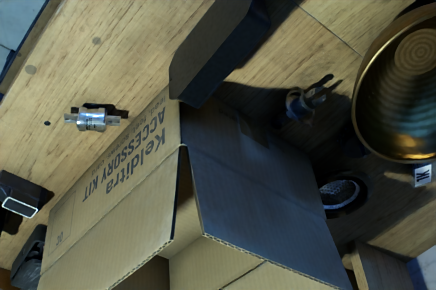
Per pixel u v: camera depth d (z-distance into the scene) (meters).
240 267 0.663
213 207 0.425
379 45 0.453
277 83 0.570
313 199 0.589
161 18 0.497
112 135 0.607
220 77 0.457
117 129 0.601
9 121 0.576
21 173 0.642
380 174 0.705
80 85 0.548
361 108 0.549
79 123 0.551
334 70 0.562
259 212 0.477
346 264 0.885
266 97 0.584
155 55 0.529
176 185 0.431
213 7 0.483
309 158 0.654
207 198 0.429
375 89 0.562
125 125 0.597
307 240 0.506
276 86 0.573
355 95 0.486
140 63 0.534
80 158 0.631
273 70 0.556
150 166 0.497
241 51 0.438
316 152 0.659
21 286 0.770
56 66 0.526
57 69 0.529
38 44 0.503
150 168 0.496
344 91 0.586
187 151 0.468
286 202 0.536
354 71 0.565
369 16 0.512
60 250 0.598
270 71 0.557
